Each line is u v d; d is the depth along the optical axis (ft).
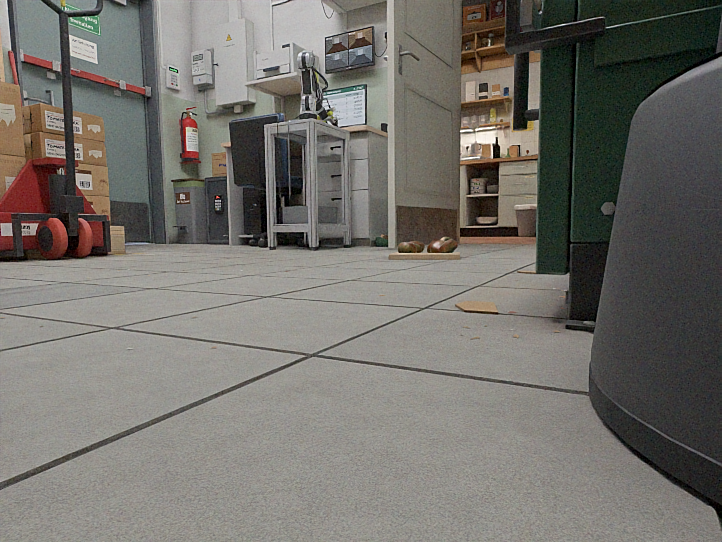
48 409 1.101
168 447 0.897
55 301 2.785
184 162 14.304
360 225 10.183
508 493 0.730
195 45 14.648
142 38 13.671
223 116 14.359
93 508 0.706
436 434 0.938
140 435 0.952
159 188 13.922
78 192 7.440
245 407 1.092
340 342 1.707
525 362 1.426
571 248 1.934
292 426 0.984
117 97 13.129
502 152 20.447
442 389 1.197
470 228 19.352
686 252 0.760
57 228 6.654
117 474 0.802
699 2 1.679
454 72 10.655
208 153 14.766
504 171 18.327
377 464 0.822
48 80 11.583
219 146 14.532
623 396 0.883
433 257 5.972
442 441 0.908
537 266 2.012
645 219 0.878
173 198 14.276
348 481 0.769
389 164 8.483
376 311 2.322
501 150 20.459
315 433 0.949
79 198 6.856
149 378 1.317
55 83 11.723
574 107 1.894
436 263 5.342
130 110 13.477
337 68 12.072
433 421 1.001
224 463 0.833
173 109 14.183
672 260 0.789
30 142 7.383
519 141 20.088
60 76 11.820
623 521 0.660
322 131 8.891
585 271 1.915
